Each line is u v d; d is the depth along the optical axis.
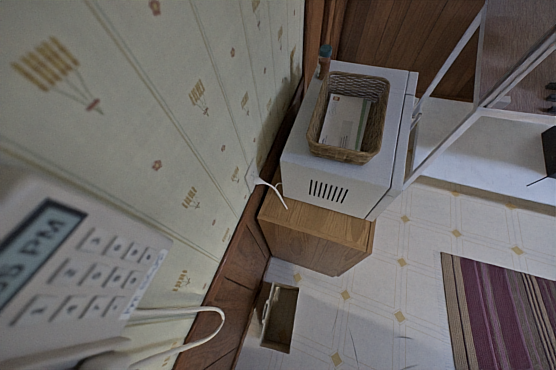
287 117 0.968
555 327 1.431
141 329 0.428
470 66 1.928
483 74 1.162
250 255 1.035
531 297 1.491
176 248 0.452
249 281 1.160
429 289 1.507
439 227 1.683
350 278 1.535
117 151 0.281
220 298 0.794
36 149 0.216
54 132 0.224
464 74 1.985
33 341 0.229
